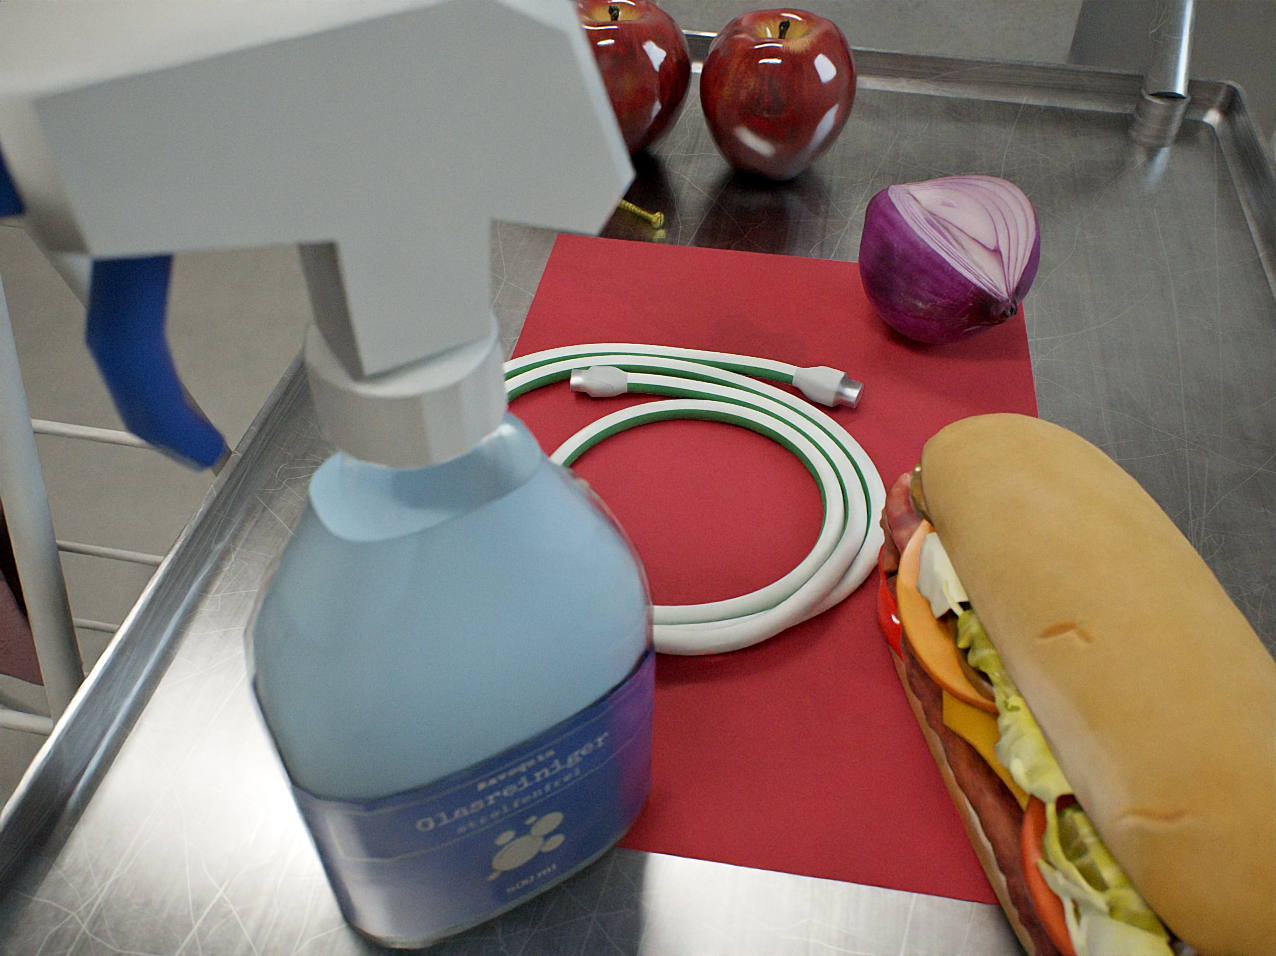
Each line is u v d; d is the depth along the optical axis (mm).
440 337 180
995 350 468
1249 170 563
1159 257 518
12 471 382
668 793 322
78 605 1435
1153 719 243
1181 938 231
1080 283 503
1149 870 234
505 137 163
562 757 252
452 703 223
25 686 1348
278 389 415
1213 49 2098
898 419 437
